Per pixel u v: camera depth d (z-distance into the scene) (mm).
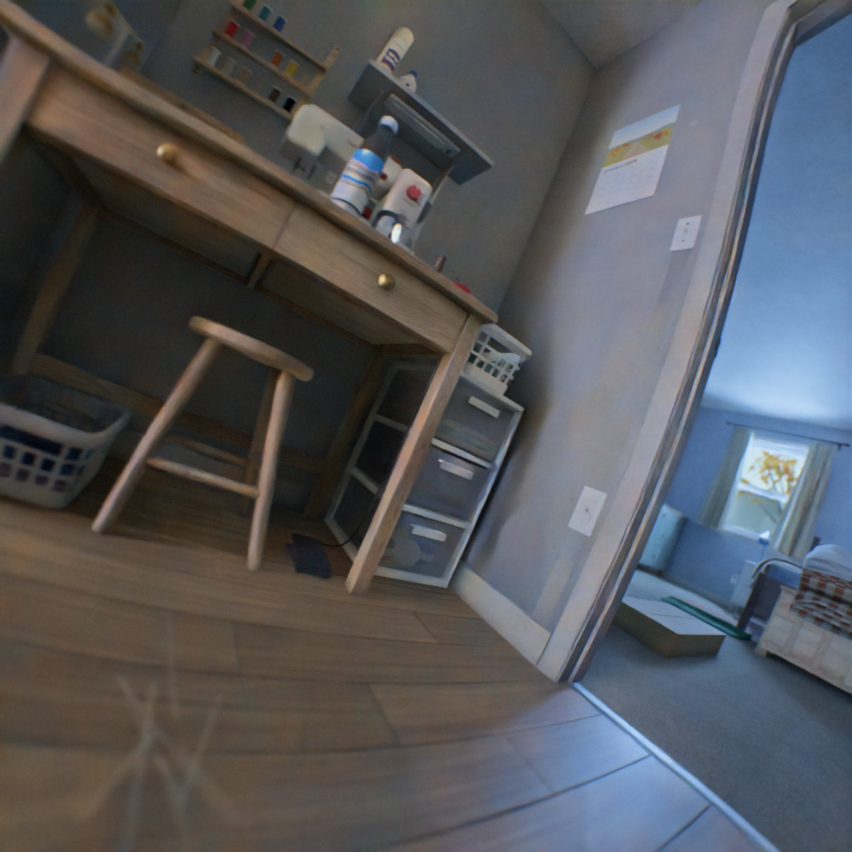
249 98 1008
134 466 674
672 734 747
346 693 546
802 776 723
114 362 998
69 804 245
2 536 493
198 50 912
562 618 878
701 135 992
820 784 718
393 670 655
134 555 639
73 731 299
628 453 910
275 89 984
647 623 1420
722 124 937
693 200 963
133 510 795
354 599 870
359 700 542
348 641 690
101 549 604
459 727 564
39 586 448
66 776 261
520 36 1371
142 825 255
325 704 505
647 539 896
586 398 1071
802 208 1702
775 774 692
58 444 721
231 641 549
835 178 1472
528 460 1168
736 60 950
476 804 418
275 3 966
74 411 960
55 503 634
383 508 897
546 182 1568
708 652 1578
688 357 850
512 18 1337
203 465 1153
